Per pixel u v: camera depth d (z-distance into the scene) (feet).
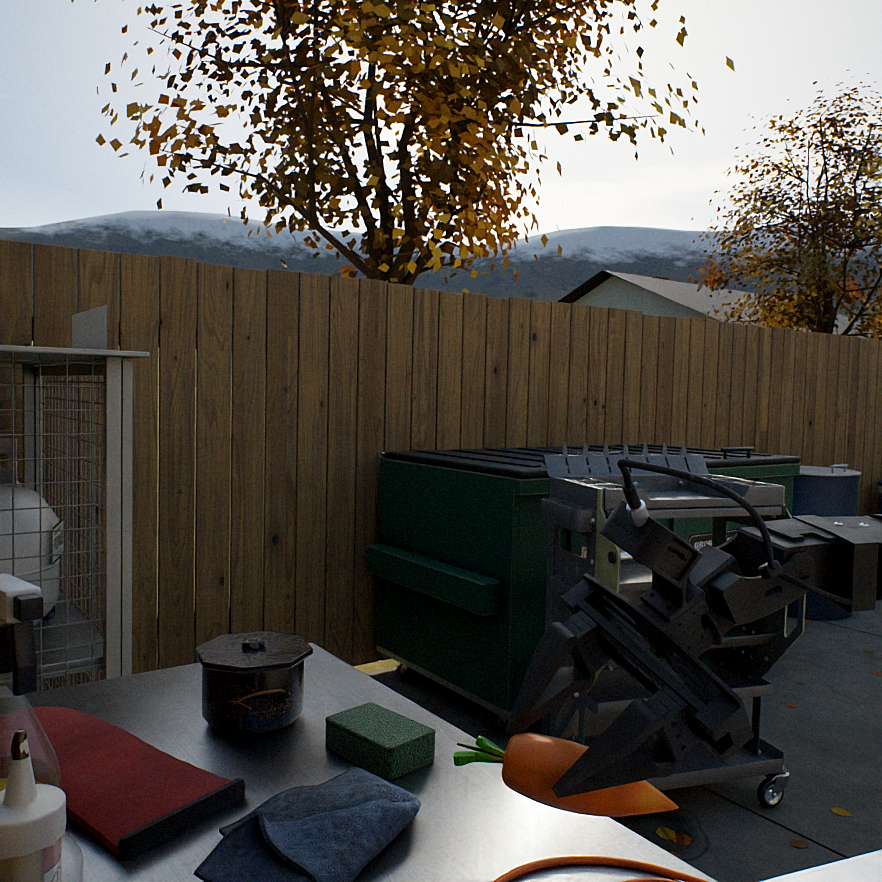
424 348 12.443
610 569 7.538
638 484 9.143
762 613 1.710
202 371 10.439
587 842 2.371
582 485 8.092
